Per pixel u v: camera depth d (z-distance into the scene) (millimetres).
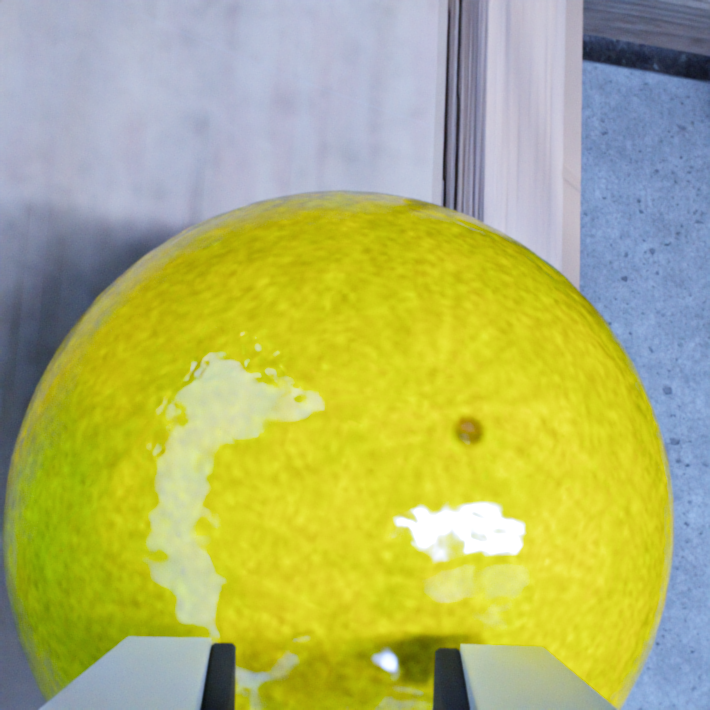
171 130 216
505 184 229
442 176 232
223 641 140
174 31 219
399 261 149
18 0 214
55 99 212
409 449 139
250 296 147
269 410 140
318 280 147
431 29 230
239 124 219
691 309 1265
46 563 151
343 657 139
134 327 152
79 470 148
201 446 141
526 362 146
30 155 210
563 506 144
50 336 205
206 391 143
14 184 208
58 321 206
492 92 232
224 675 127
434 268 150
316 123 222
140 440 144
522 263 157
